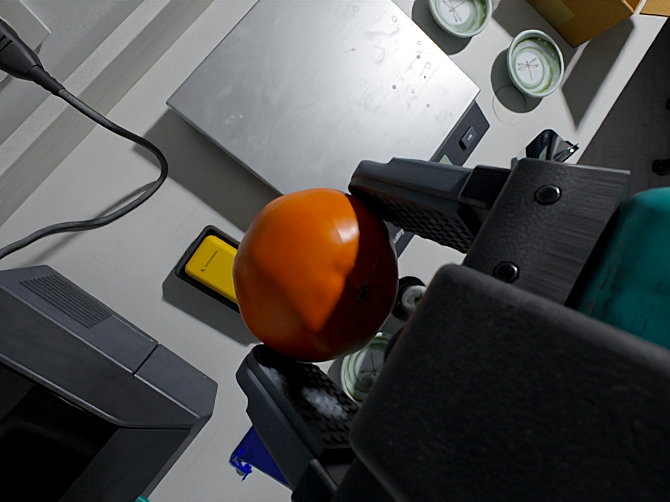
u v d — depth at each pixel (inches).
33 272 12.49
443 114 16.28
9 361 8.27
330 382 4.96
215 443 15.44
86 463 11.05
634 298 2.01
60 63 12.07
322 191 4.53
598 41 21.02
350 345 4.29
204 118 13.69
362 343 4.48
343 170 15.06
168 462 11.79
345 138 15.10
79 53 12.49
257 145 14.18
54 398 10.33
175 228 15.11
